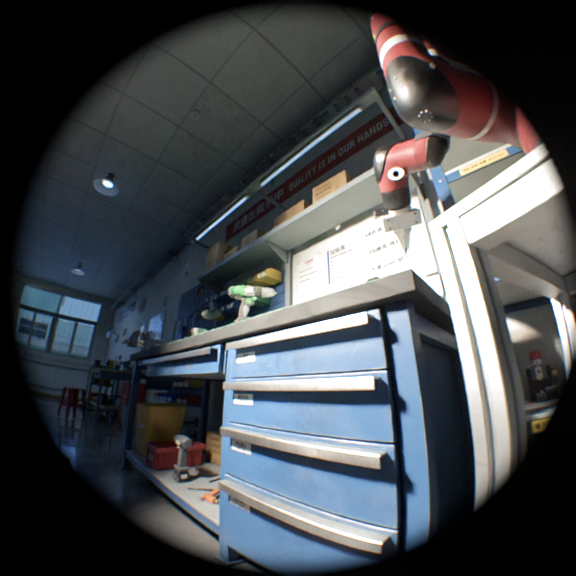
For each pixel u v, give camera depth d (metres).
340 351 0.578
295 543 0.500
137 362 1.781
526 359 0.818
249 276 2.306
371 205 1.436
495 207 0.233
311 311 0.652
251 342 0.768
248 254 1.954
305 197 2.042
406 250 0.780
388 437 0.449
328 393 0.569
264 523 0.577
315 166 2.059
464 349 0.244
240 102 2.181
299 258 1.829
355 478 0.465
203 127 2.404
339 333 0.594
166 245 4.480
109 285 6.189
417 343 0.503
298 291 1.738
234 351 0.878
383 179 0.689
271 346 0.749
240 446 0.721
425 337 0.618
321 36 1.663
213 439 1.479
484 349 0.224
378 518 0.408
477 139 0.457
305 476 0.543
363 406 0.502
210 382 2.165
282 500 0.564
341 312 0.614
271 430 0.657
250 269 2.197
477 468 0.202
